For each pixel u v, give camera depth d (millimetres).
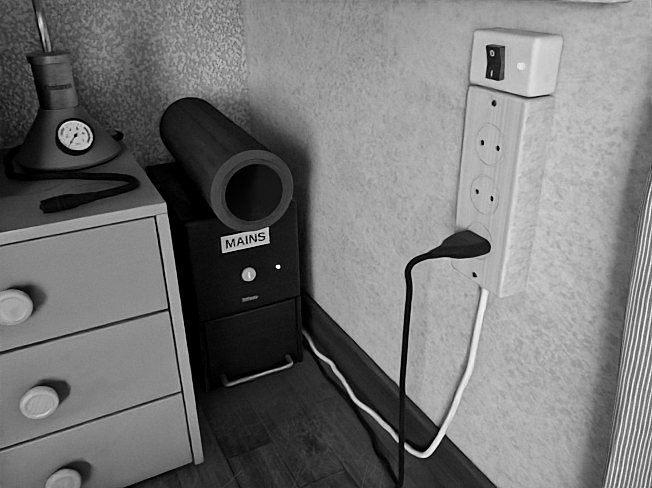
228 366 861
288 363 889
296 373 914
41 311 580
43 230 550
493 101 471
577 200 457
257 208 740
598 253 450
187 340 923
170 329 656
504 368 581
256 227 717
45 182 653
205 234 759
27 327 580
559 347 508
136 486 722
